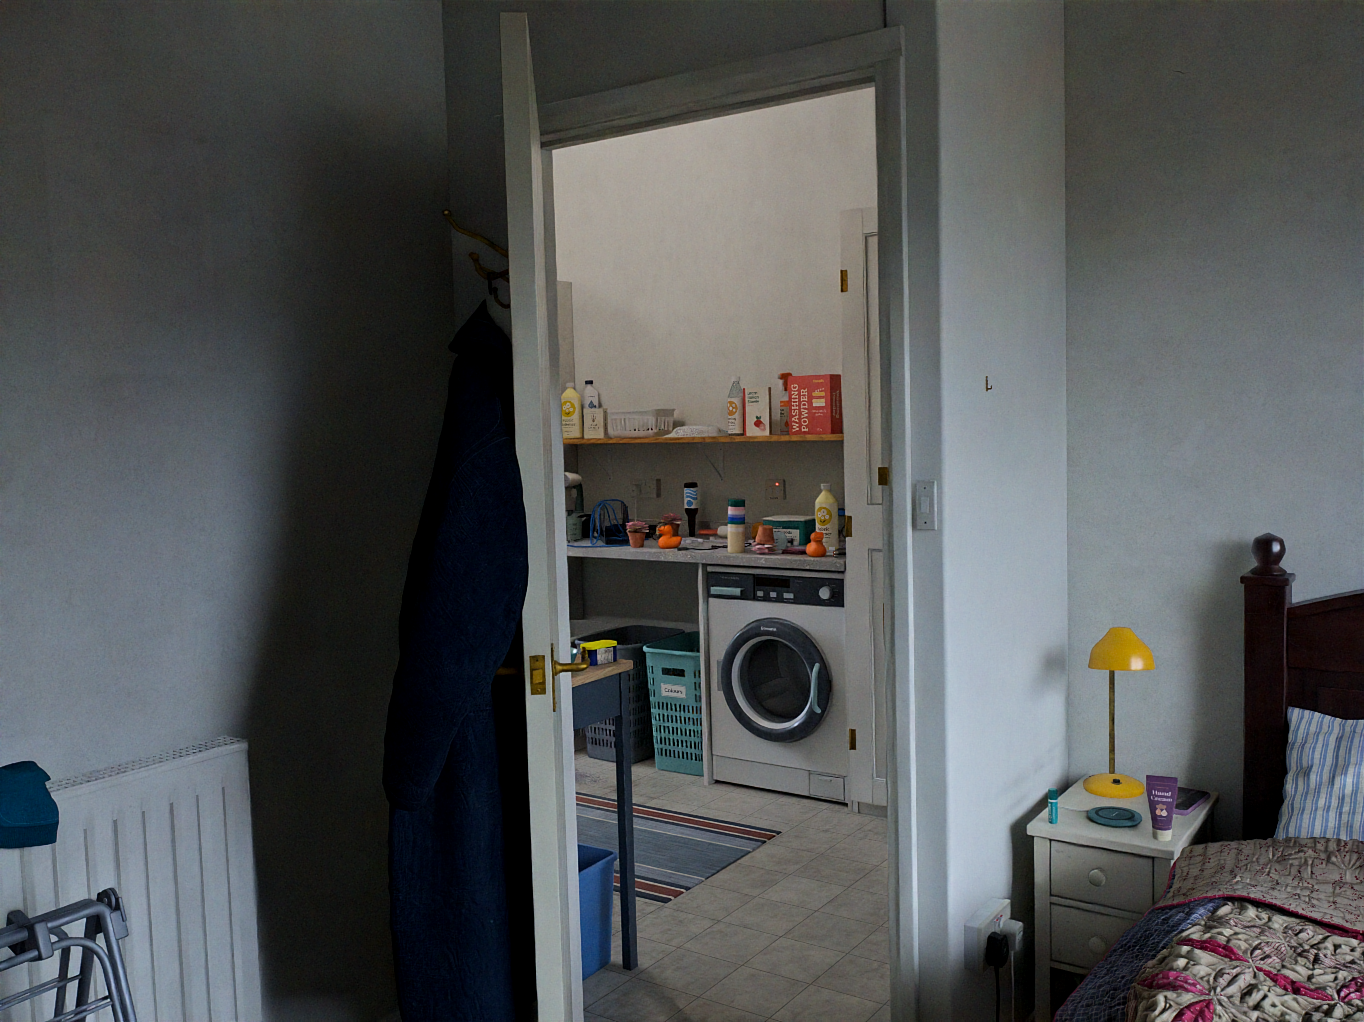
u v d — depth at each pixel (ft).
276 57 7.549
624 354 17.908
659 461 17.694
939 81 6.634
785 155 16.132
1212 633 8.116
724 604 15.008
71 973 6.271
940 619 6.862
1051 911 7.567
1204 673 8.164
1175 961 5.274
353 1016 8.188
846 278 13.517
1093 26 8.253
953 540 6.901
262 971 7.586
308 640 7.828
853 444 13.629
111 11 6.667
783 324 16.345
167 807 6.690
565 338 18.270
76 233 6.529
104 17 6.635
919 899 7.071
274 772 7.632
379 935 8.363
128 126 6.760
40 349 6.382
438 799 6.042
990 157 7.267
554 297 8.679
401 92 8.389
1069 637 8.667
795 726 14.380
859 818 13.847
